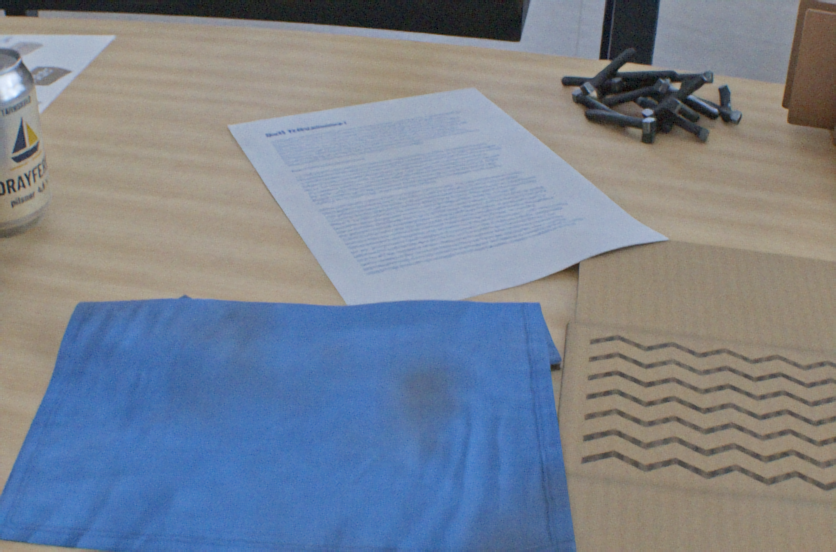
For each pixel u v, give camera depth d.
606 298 0.589
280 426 0.498
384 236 0.652
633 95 0.817
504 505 0.457
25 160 0.616
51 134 0.769
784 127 0.824
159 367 0.520
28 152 0.616
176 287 0.598
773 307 0.586
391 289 0.602
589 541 0.432
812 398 0.516
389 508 0.454
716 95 0.873
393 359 0.542
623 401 0.512
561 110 0.828
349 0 1.196
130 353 0.526
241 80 0.862
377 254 0.634
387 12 1.196
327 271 0.616
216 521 0.443
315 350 0.546
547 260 0.630
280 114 0.805
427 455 0.484
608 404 0.510
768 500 0.453
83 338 0.536
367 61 0.904
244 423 0.498
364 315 0.571
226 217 0.668
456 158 0.747
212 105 0.817
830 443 0.486
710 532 0.436
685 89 0.785
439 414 0.509
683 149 0.777
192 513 0.446
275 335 0.555
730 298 0.593
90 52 0.915
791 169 0.758
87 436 0.485
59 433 0.486
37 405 0.504
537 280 0.616
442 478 0.471
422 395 0.520
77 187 0.698
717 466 0.472
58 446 0.478
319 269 0.619
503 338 0.561
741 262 0.627
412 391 0.522
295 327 0.560
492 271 0.622
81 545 0.426
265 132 0.774
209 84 0.854
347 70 0.885
